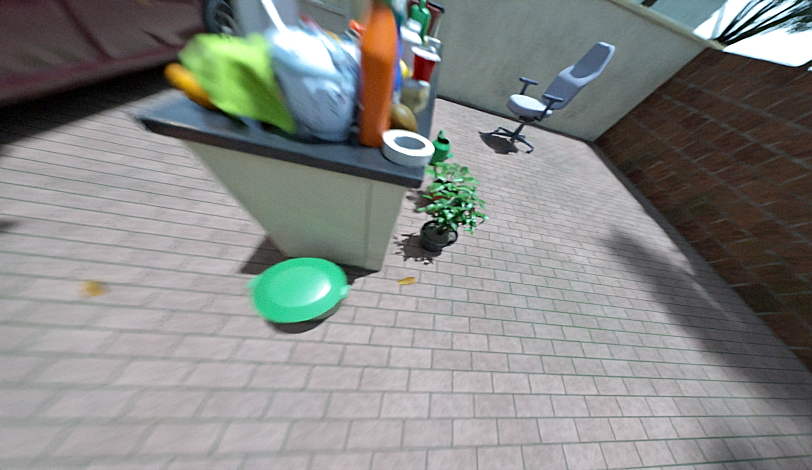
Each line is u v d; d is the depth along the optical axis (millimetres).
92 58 1169
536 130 3349
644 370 1163
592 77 1908
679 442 976
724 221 2050
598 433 913
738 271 1895
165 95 1566
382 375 844
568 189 2325
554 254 1579
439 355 943
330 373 806
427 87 627
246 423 674
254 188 525
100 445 581
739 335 1547
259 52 313
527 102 2156
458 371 923
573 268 1536
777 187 1812
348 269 1086
